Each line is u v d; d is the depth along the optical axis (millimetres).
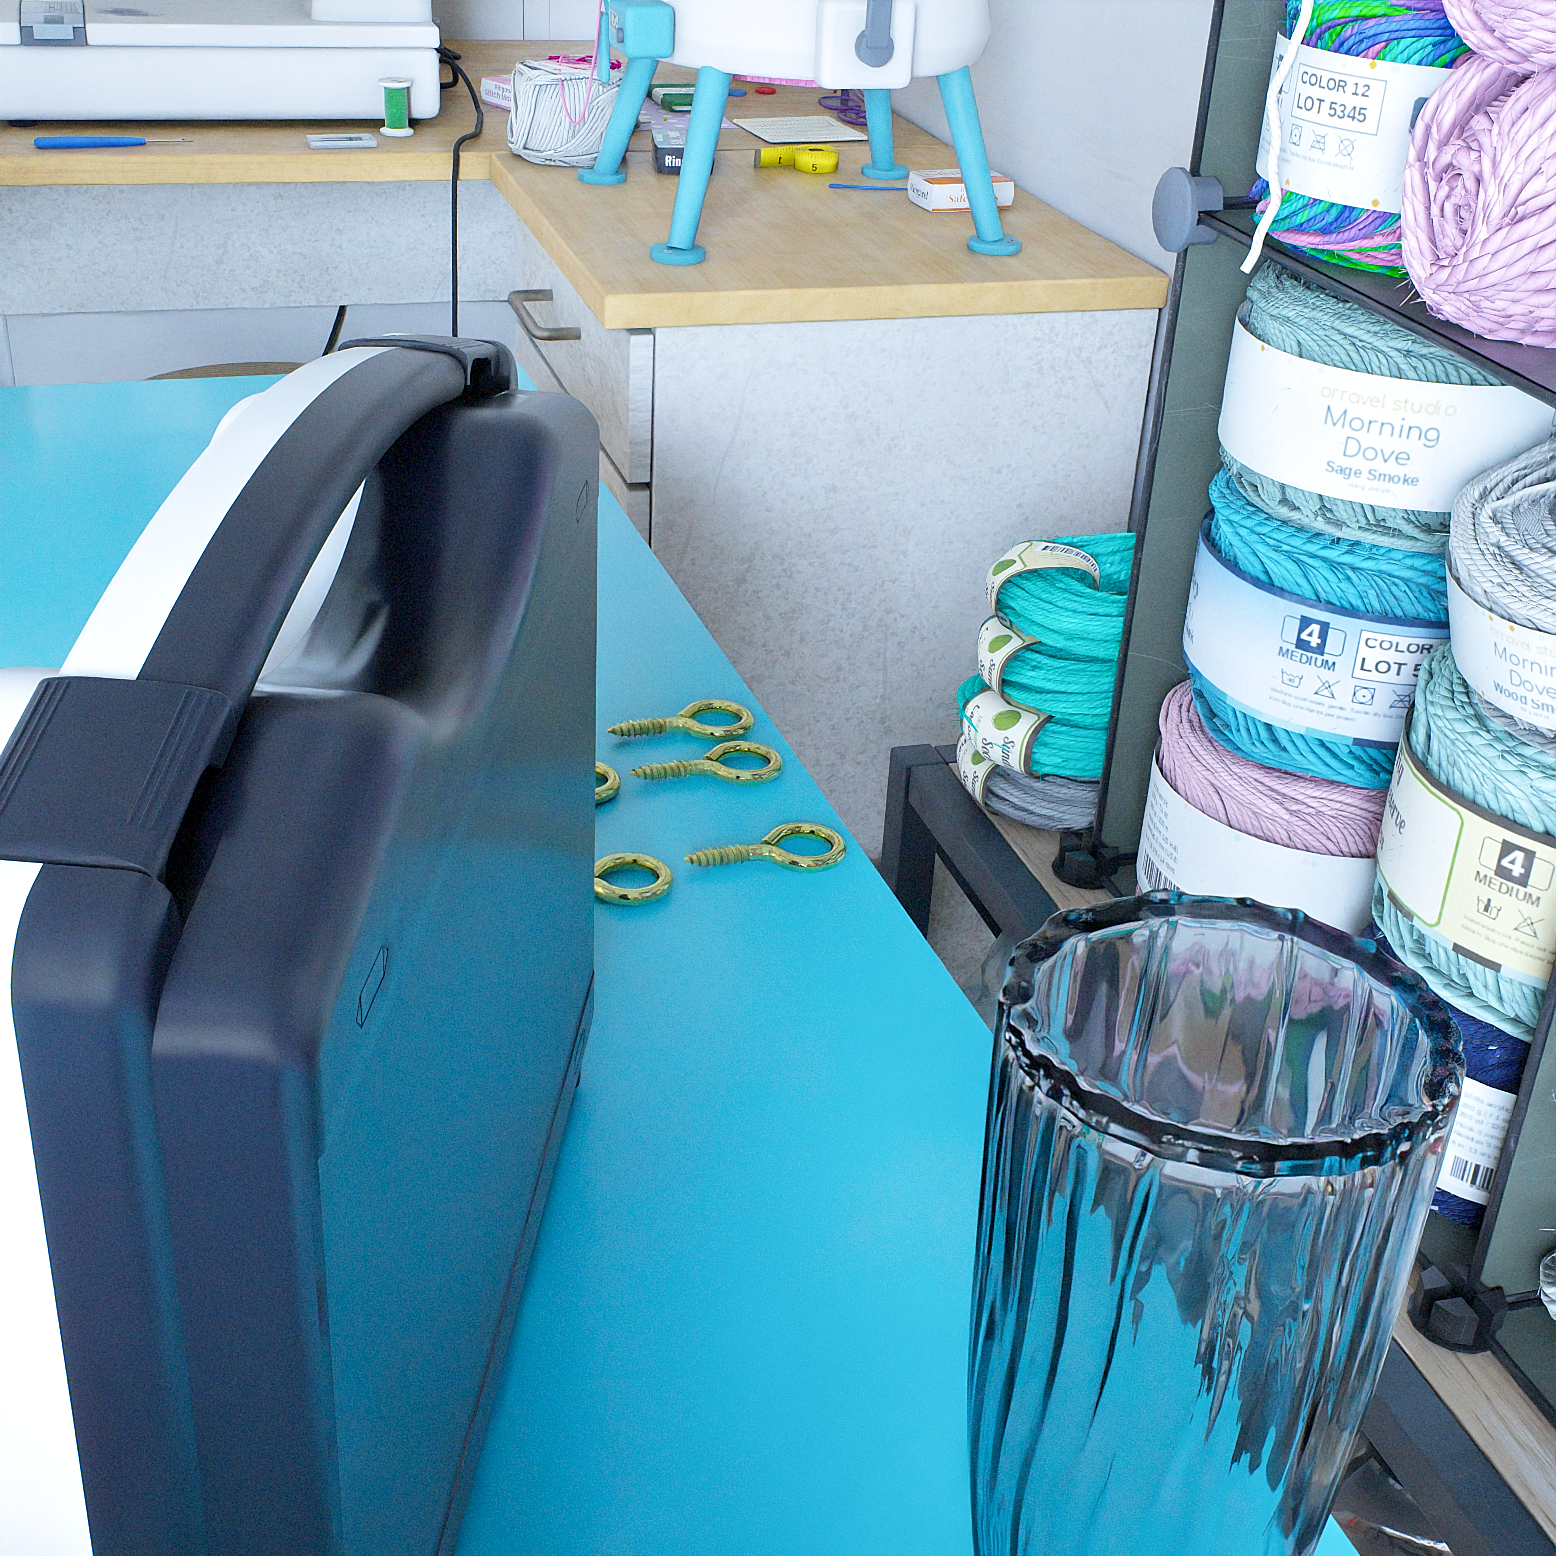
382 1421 389
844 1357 563
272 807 342
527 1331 566
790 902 768
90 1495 353
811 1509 517
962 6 1533
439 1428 450
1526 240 639
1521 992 700
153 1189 322
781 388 1518
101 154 1738
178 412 1211
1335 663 788
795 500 1565
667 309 1460
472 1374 488
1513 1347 699
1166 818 868
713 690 922
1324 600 787
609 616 987
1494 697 678
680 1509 515
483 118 1952
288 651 438
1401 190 677
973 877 985
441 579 469
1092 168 1715
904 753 1066
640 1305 577
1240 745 834
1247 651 809
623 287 1463
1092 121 1707
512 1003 504
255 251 2308
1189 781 850
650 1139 641
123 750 330
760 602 1598
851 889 778
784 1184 626
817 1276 591
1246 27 792
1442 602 777
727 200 1711
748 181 1776
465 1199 460
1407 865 718
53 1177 320
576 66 1763
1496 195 642
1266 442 775
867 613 1631
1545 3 619
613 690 917
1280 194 750
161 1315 333
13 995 304
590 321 1588
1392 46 706
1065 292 1544
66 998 304
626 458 1516
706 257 1546
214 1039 311
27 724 336
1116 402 1606
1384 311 698
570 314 1658
